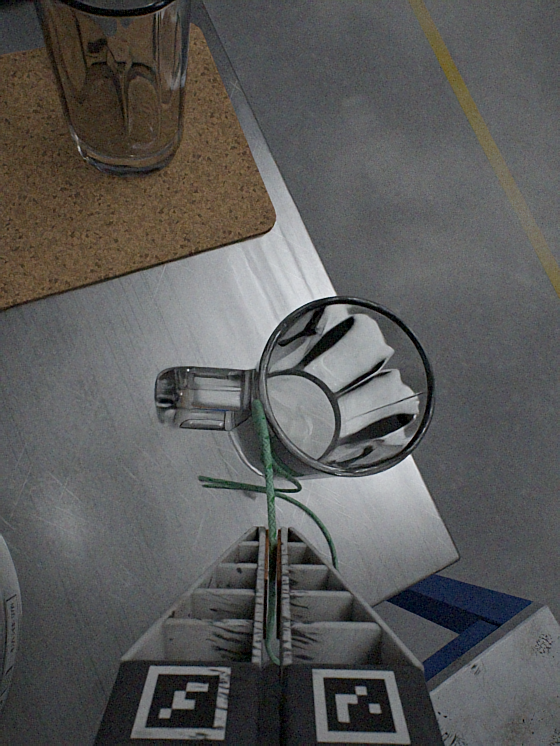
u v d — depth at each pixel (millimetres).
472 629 428
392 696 125
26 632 355
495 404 1354
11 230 398
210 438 399
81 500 376
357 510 408
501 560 1280
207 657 150
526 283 1435
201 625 147
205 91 446
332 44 1470
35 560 364
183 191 427
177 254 416
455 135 1484
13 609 295
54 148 415
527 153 1514
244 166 440
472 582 1258
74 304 400
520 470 1332
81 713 352
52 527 369
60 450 379
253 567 174
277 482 401
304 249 440
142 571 374
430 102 1490
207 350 411
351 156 1416
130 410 393
